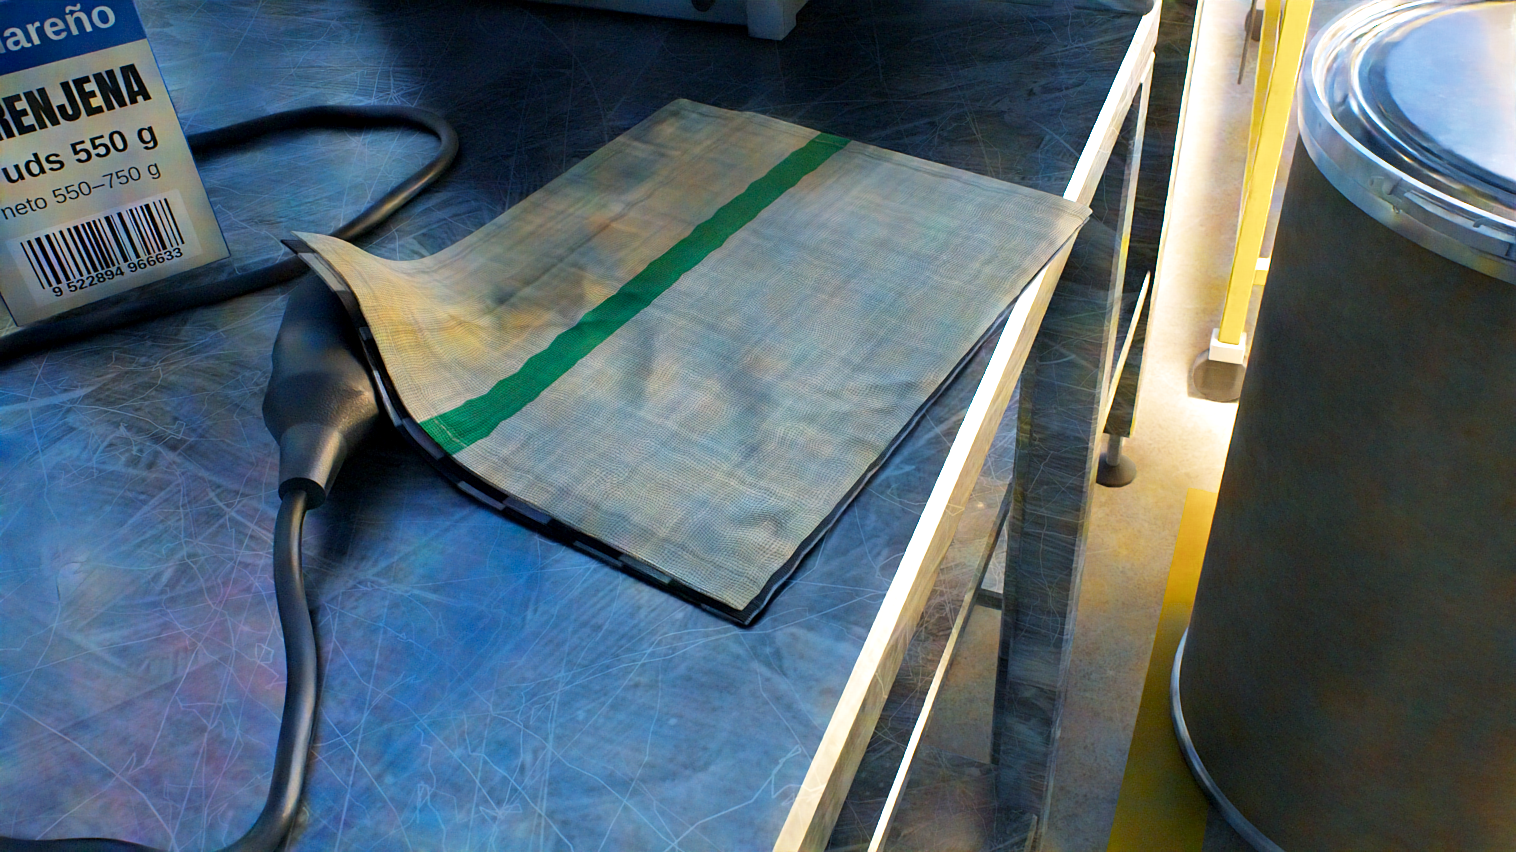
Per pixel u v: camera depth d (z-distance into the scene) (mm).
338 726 305
